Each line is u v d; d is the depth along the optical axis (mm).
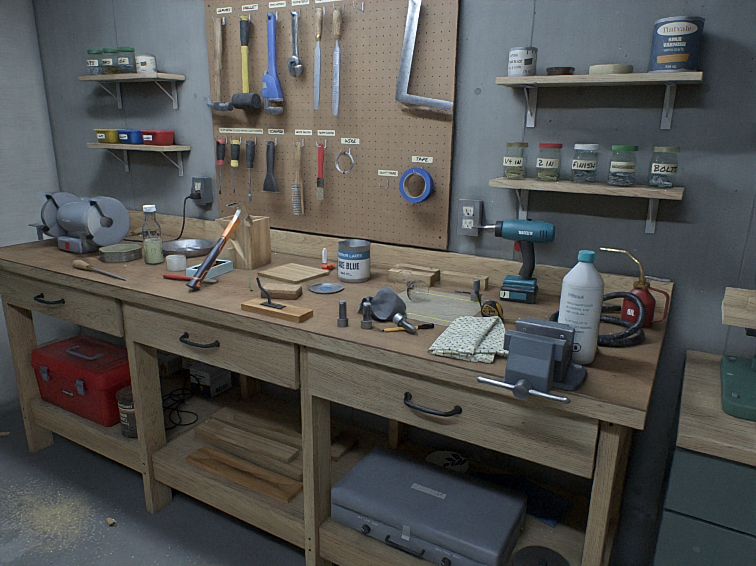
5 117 2627
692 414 1218
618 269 1623
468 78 1709
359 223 1999
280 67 2010
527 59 1495
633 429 1687
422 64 1744
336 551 1640
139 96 2442
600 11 1491
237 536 1953
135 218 2619
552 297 1696
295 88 1999
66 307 1983
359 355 1336
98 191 2743
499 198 1749
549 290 1718
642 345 1334
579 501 1782
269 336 1515
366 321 1408
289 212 2146
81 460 2374
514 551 1569
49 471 2297
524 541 1607
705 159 1452
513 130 1678
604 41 1503
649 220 1546
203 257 2126
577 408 1096
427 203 1848
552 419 1162
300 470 1856
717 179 1449
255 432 2128
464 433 1278
